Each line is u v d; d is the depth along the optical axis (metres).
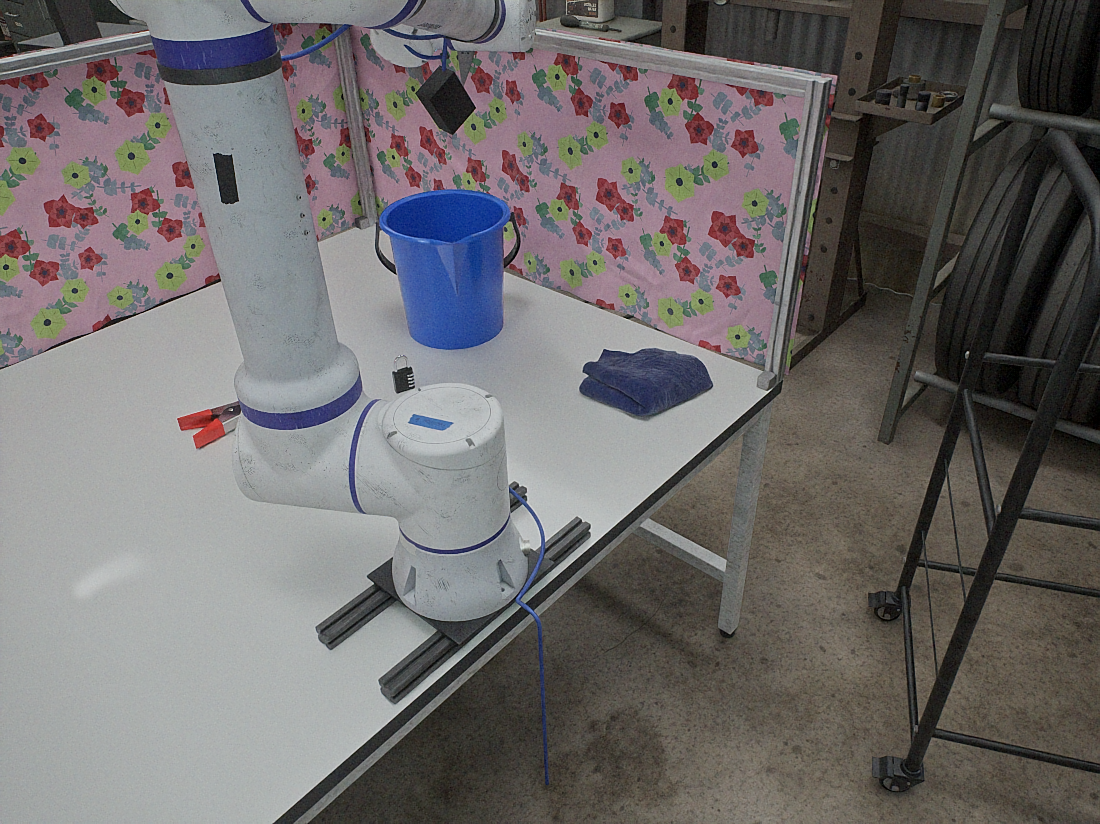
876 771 1.799
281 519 1.422
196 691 1.150
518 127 1.902
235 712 1.122
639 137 1.707
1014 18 2.799
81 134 1.784
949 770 1.854
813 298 3.215
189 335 1.927
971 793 1.811
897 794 1.813
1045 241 2.317
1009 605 2.221
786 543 2.422
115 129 1.836
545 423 1.623
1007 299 2.375
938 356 2.629
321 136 2.223
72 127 1.768
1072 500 2.540
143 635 1.230
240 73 0.841
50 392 1.751
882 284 3.631
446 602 1.174
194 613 1.261
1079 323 1.150
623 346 1.843
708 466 2.708
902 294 3.595
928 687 2.025
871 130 2.858
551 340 1.871
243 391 1.061
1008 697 1.999
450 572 1.159
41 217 1.787
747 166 1.577
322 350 1.052
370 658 1.187
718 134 1.580
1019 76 2.224
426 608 1.187
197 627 1.240
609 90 1.701
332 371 1.073
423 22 1.008
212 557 1.354
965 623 1.499
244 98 0.856
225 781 1.043
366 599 1.241
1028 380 2.469
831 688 2.029
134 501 1.469
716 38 3.614
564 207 1.935
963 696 2.003
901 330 3.357
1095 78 2.110
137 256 1.968
